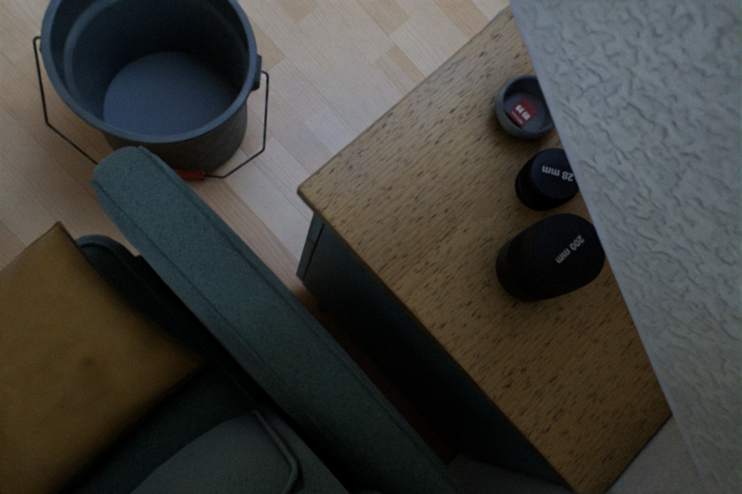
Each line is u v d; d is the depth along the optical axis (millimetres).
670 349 290
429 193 766
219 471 560
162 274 712
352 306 1004
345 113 1378
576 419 743
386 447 673
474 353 738
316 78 1382
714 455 330
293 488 514
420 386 1030
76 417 717
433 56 1438
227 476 540
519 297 731
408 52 1429
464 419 946
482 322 746
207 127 1056
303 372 673
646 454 739
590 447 739
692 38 175
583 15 196
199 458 658
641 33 185
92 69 1209
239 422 723
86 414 720
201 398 811
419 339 820
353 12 1425
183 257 678
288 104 1360
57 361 726
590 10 193
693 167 205
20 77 1282
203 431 803
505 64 816
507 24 827
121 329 749
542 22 210
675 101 192
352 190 751
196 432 800
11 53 1288
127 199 681
